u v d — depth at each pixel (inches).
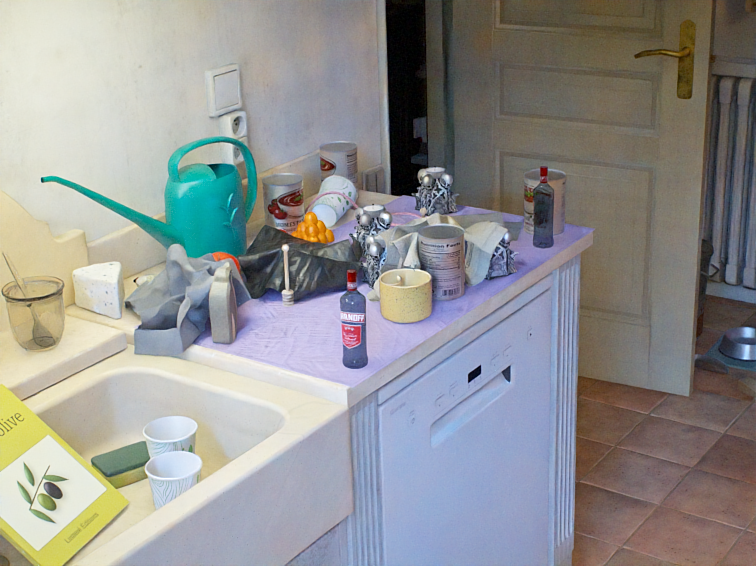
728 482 136.82
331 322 88.02
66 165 91.04
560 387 106.15
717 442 144.71
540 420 104.32
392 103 191.66
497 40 150.63
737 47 170.89
